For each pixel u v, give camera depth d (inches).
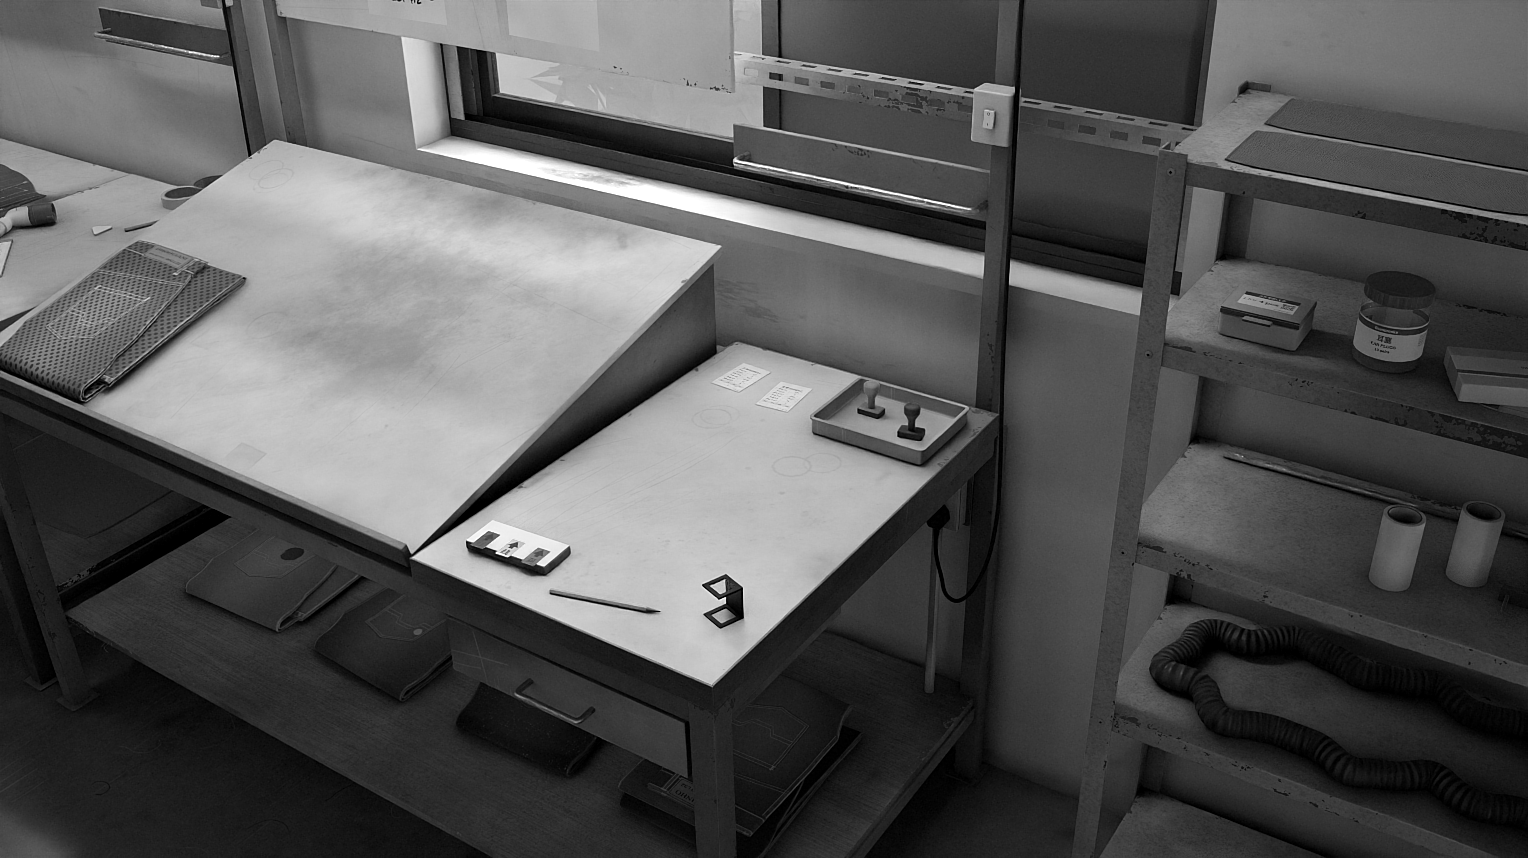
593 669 74.50
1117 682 81.01
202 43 122.46
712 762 71.93
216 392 94.46
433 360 93.46
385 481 85.08
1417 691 82.32
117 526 125.78
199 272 104.94
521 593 76.29
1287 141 68.13
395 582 81.52
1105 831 103.24
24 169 138.85
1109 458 92.09
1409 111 73.10
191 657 109.60
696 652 71.75
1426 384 66.82
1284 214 79.06
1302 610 72.64
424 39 107.38
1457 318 73.00
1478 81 70.65
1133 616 96.26
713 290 100.05
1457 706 80.55
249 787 108.35
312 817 105.56
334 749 100.46
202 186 124.69
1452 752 79.05
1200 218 81.88
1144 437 73.37
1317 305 74.56
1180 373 86.74
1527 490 77.88
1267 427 85.04
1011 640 103.10
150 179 134.64
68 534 124.75
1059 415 92.82
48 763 110.75
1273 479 82.06
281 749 112.03
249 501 87.61
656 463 87.77
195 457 88.15
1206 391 85.05
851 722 102.26
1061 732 104.15
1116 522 76.51
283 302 101.41
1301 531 77.39
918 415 88.81
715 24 92.27
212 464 87.37
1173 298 88.71
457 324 96.11
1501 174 63.99
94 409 95.14
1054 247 92.43
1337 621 71.79
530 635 76.34
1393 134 68.92
